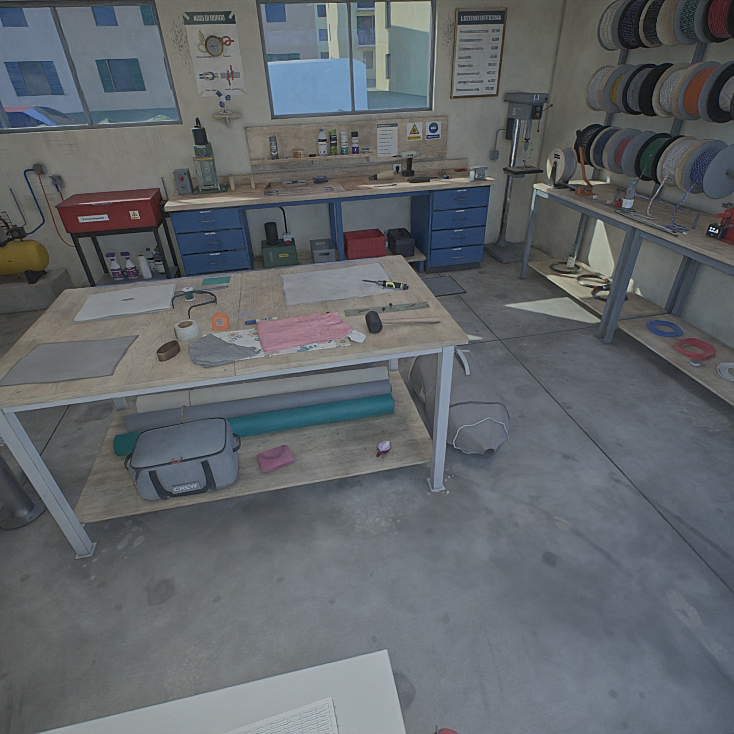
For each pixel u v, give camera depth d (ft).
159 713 2.815
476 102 14.696
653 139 10.265
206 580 6.199
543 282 14.390
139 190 13.765
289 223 15.544
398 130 14.599
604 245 13.477
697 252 8.333
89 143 13.163
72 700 5.043
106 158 13.446
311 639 5.503
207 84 12.980
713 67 8.771
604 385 9.658
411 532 6.735
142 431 7.519
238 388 8.486
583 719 4.737
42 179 13.401
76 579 6.278
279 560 6.418
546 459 7.894
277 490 7.505
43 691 5.128
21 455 5.471
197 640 5.538
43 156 13.105
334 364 5.705
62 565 6.469
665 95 9.596
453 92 14.371
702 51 9.627
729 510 6.872
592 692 4.938
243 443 7.709
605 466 7.710
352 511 7.095
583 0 12.938
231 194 13.356
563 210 15.170
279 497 7.379
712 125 9.721
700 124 9.985
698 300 10.638
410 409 8.333
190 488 6.611
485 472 7.688
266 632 5.590
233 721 2.767
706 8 8.367
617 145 11.182
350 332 5.788
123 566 6.422
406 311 6.416
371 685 2.905
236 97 13.293
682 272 10.726
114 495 6.831
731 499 7.042
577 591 5.891
